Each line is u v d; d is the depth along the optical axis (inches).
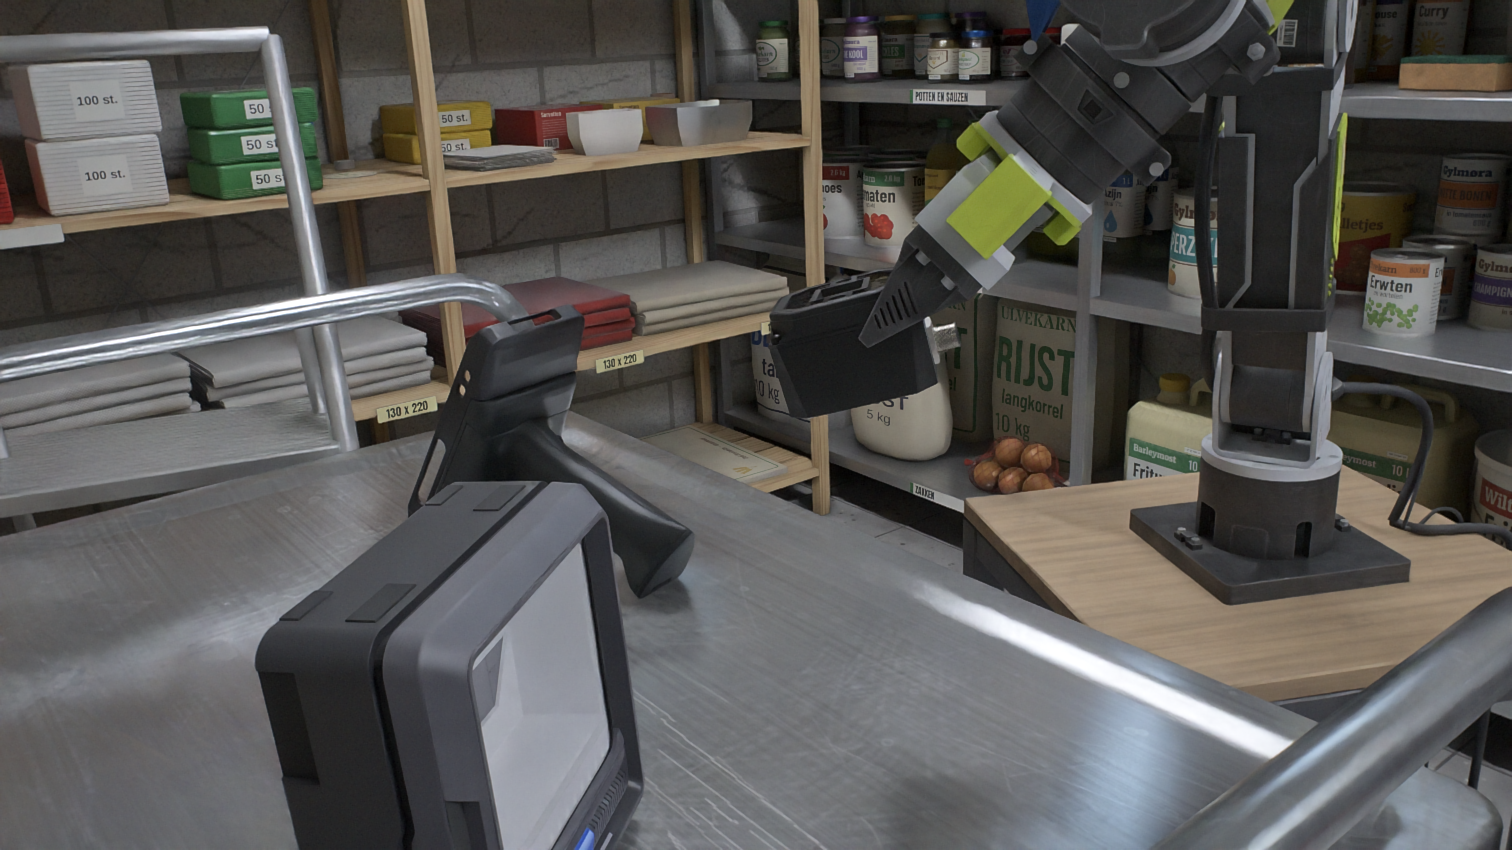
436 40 100.45
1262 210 29.38
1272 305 30.68
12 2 81.96
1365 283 82.36
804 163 102.81
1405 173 85.78
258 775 22.18
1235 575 32.59
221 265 93.94
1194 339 102.36
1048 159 19.24
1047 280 91.46
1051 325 102.49
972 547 39.74
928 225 18.33
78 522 33.94
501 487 18.76
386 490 36.03
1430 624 30.80
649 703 24.00
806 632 26.53
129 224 71.34
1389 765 12.76
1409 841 18.78
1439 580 33.10
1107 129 18.76
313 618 14.87
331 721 14.46
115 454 55.74
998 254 18.62
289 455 55.06
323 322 37.84
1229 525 33.75
